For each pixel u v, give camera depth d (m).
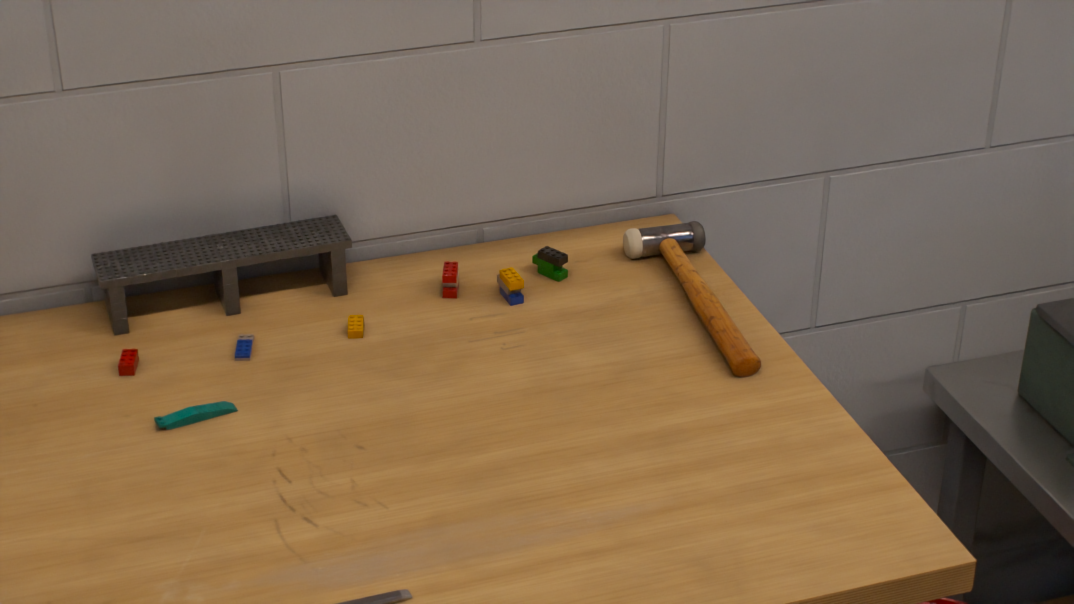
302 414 1.718
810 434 1.692
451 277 1.904
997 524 2.552
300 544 1.540
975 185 2.229
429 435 1.688
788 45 2.038
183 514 1.577
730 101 2.049
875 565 1.518
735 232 2.144
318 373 1.783
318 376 1.778
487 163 1.985
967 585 1.536
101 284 1.812
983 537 2.556
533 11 1.911
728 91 2.042
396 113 1.918
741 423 1.708
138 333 1.850
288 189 1.921
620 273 1.968
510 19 1.907
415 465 1.644
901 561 1.523
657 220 2.080
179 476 1.627
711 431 1.696
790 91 2.070
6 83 1.762
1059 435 2.151
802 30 2.034
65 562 1.517
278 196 1.921
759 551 1.535
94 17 1.758
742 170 2.103
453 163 1.971
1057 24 2.148
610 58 1.970
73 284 1.893
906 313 2.297
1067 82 2.196
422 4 1.865
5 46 1.744
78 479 1.622
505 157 1.989
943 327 2.330
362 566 1.514
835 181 2.155
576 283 1.947
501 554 1.529
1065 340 2.107
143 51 1.792
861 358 2.310
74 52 1.769
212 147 1.868
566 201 2.044
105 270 1.830
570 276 1.961
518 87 1.951
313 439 1.681
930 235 2.246
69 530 1.556
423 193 1.977
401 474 1.632
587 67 1.966
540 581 1.497
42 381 1.768
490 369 1.791
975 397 2.224
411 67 1.897
